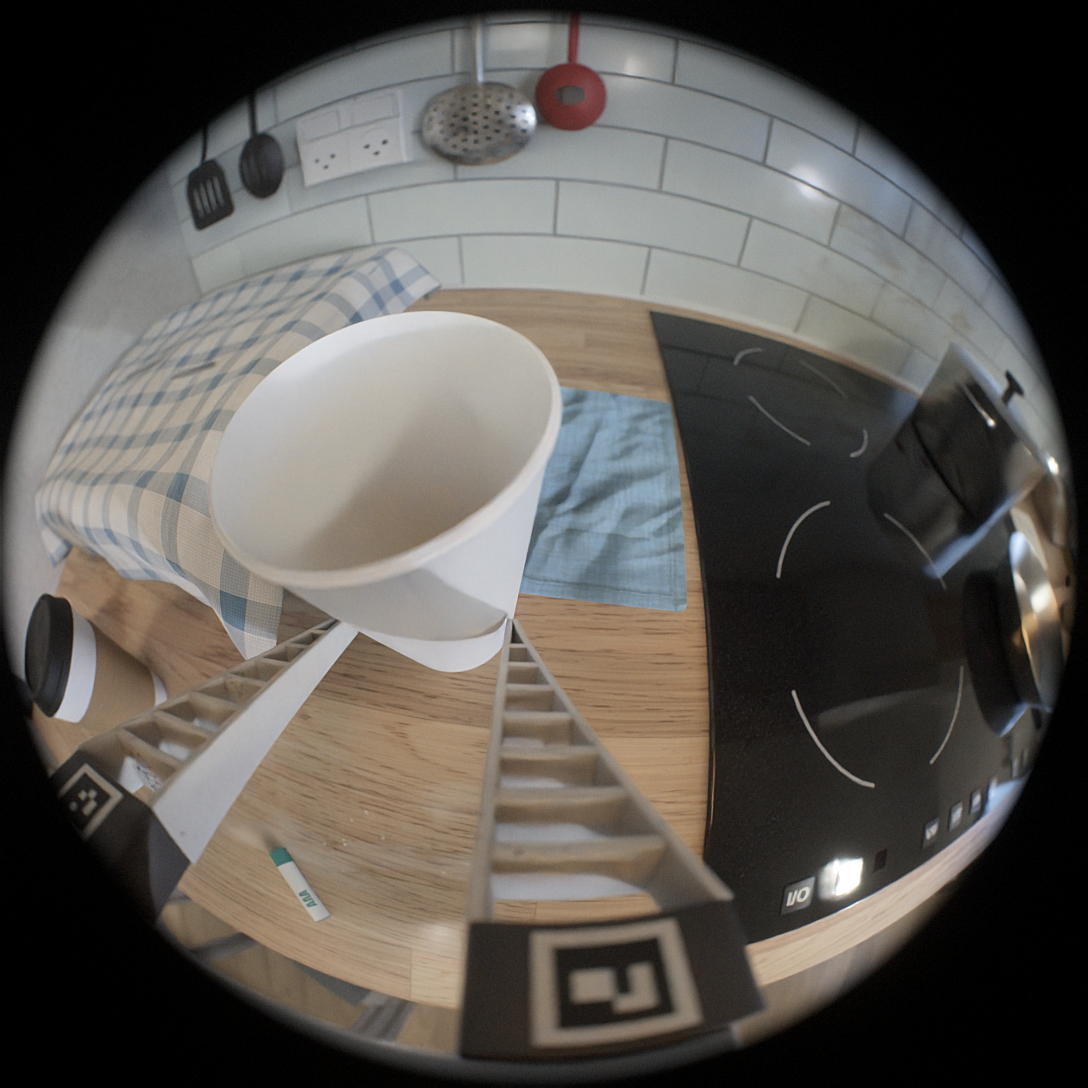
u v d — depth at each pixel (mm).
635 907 131
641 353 328
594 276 373
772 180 222
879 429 301
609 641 200
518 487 74
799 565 218
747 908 121
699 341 340
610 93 177
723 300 370
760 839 141
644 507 240
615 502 242
